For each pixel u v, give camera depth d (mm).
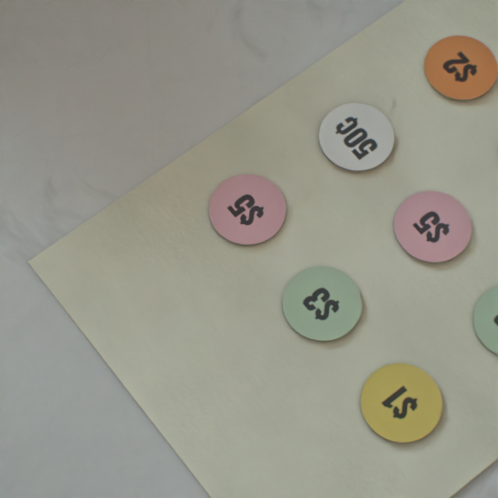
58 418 408
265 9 464
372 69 454
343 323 418
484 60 455
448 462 403
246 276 425
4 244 429
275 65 456
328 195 436
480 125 447
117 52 457
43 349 416
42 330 419
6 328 419
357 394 411
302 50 458
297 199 436
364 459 403
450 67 453
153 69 454
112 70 454
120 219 432
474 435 406
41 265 426
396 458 404
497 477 403
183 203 435
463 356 416
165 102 450
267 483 400
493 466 404
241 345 416
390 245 430
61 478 401
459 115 448
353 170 439
